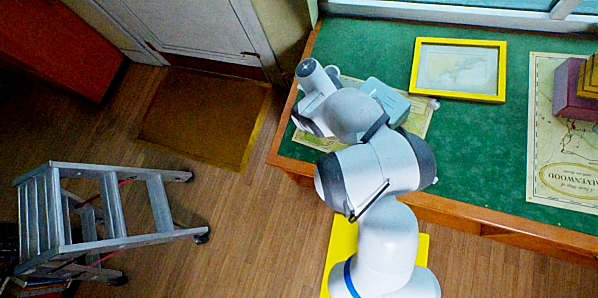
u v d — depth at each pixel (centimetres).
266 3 126.5
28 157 229.5
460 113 105.7
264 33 146.6
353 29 128.4
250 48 166.9
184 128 205.6
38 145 231.5
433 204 97.6
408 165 45.2
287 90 198.1
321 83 79.4
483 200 94.5
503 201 93.2
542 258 136.1
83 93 209.4
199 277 168.1
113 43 221.0
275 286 157.5
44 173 121.6
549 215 89.2
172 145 202.9
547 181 92.4
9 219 212.7
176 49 199.4
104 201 136.9
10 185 223.7
